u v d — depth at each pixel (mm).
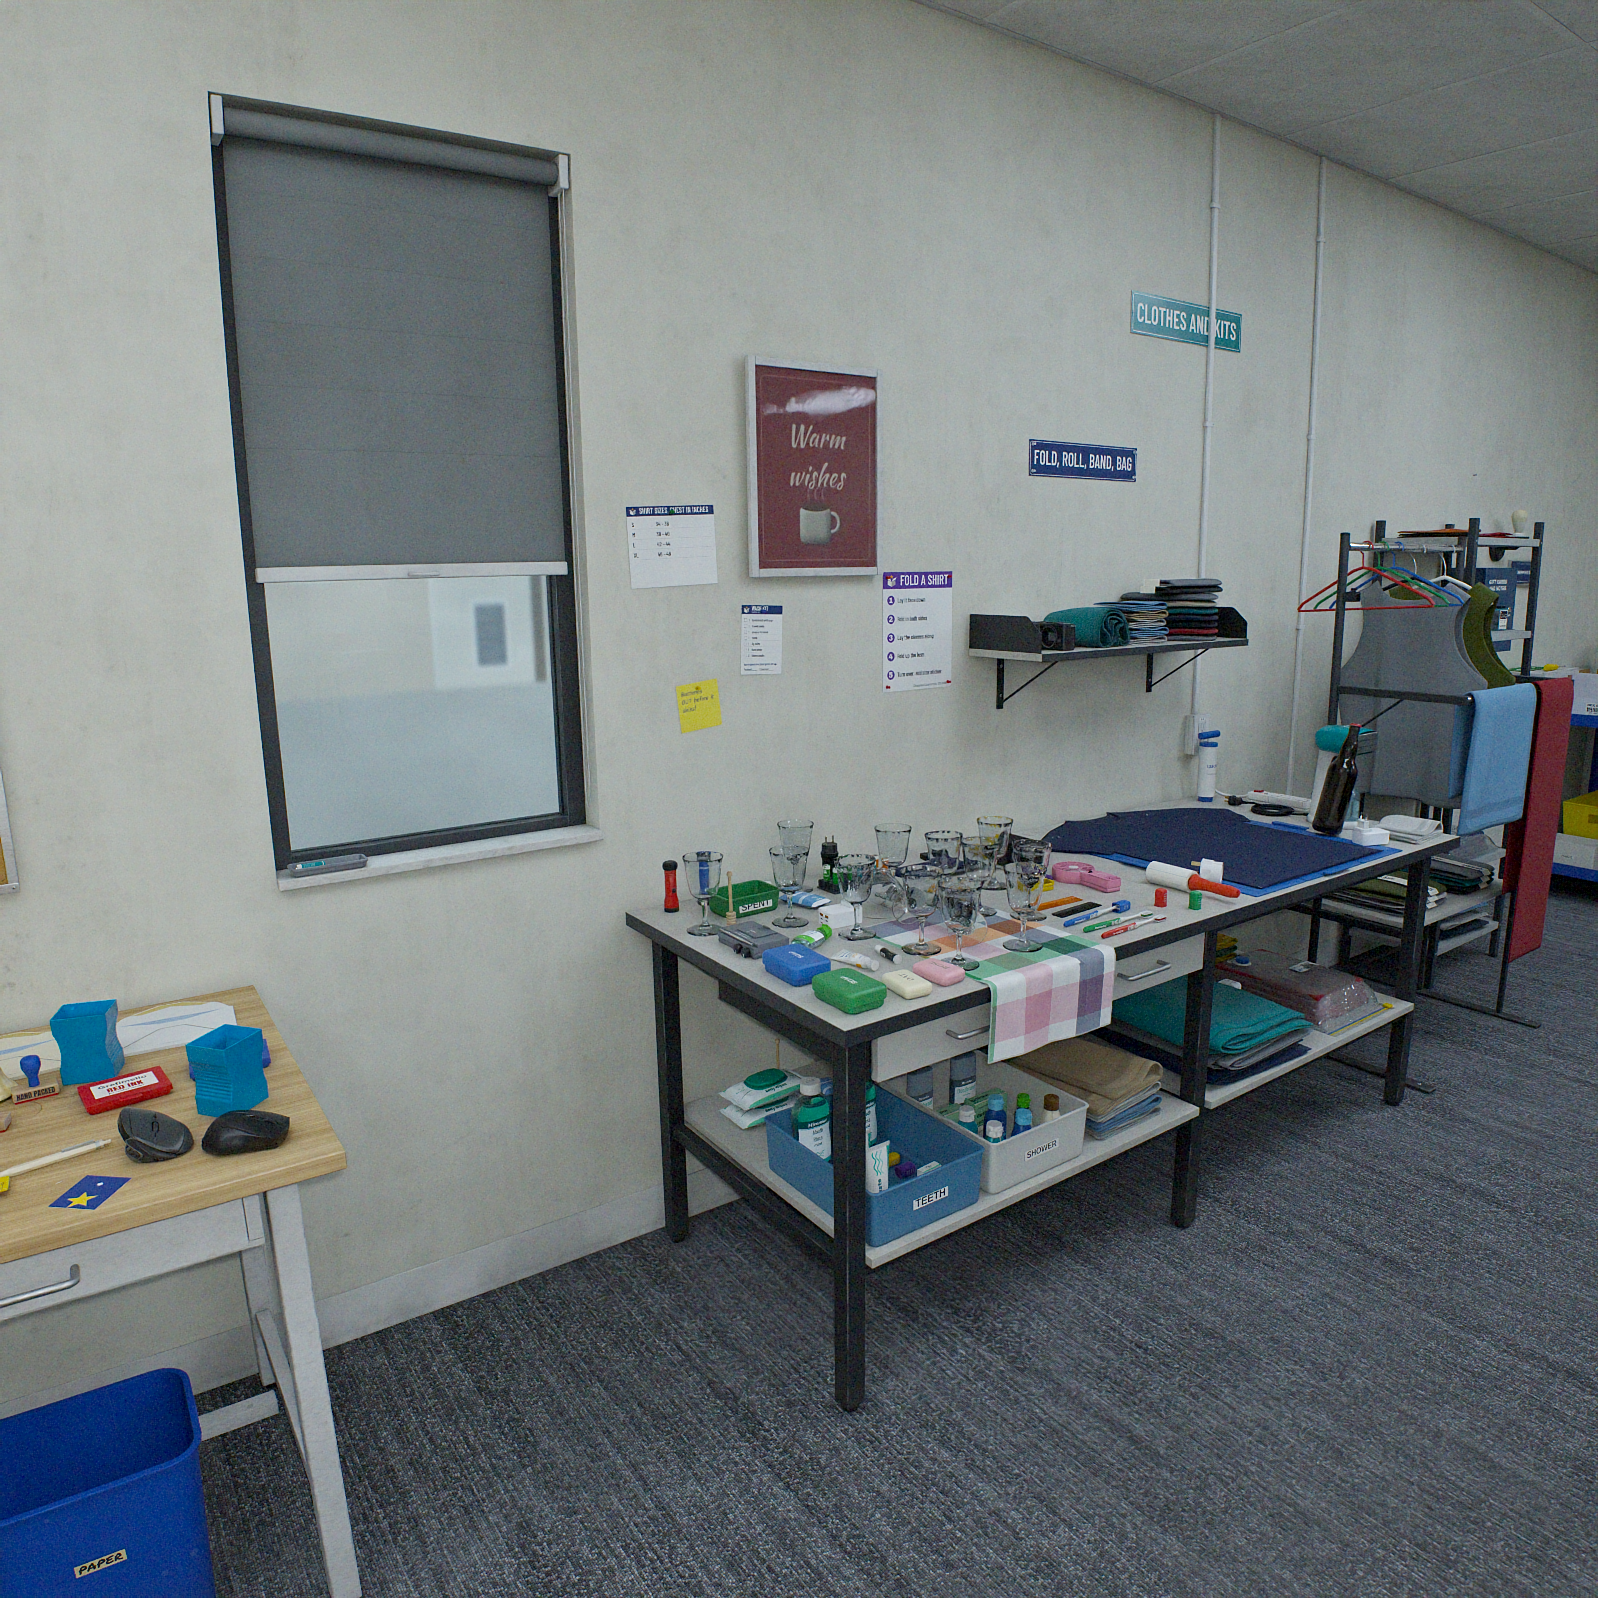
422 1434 1860
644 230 2101
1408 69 2651
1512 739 2995
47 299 1583
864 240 2388
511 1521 1680
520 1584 1567
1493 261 3975
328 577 1914
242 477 1835
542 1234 2316
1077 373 2817
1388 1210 2466
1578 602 4856
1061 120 2656
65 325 1602
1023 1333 2105
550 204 2054
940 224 2497
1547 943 4175
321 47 1733
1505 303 4071
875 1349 2071
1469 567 3480
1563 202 3612
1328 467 3529
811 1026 1759
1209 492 3195
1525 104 2827
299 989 1959
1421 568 3973
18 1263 1188
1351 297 3469
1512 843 3220
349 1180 2063
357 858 2009
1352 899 3219
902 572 2589
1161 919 2163
